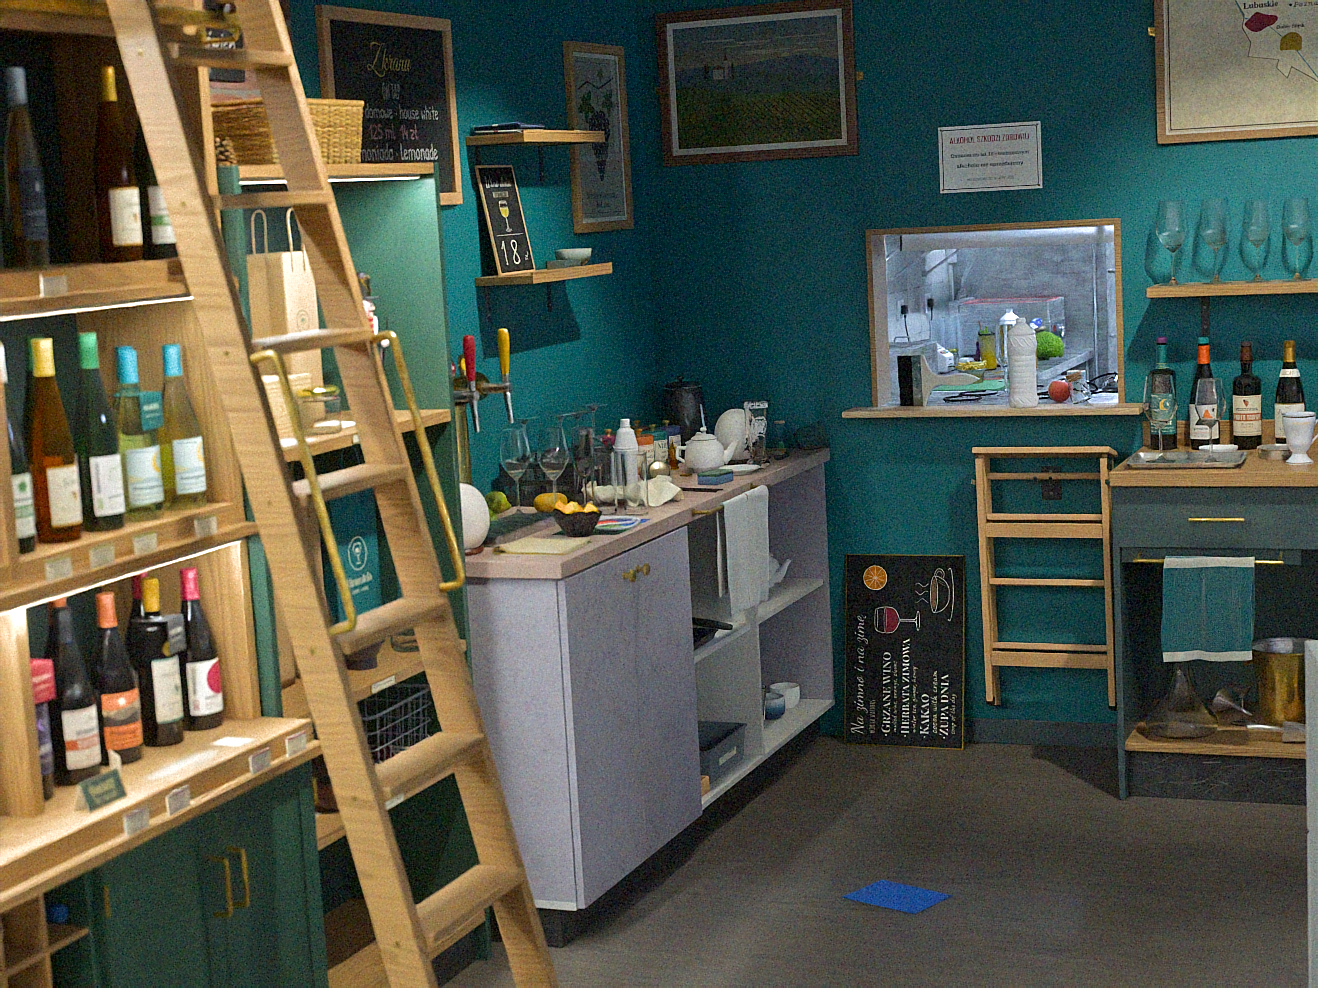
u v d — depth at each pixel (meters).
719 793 5.622
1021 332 6.072
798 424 6.470
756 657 5.902
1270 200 5.849
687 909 5.048
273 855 3.816
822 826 5.644
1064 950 4.643
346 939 4.617
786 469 6.061
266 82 3.677
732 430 6.097
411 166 4.441
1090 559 6.190
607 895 5.066
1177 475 5.514
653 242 6.561
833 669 6.546
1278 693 5.773
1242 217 5.884
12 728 3.358
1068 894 5.003
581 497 5.515
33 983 3.282
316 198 3.612
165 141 3.336
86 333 3.603
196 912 3.596
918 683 6.373
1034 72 6.042
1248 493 5.476
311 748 3.878
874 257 6.316
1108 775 5.970
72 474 3.499
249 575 3.946
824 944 4.763
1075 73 5.998
